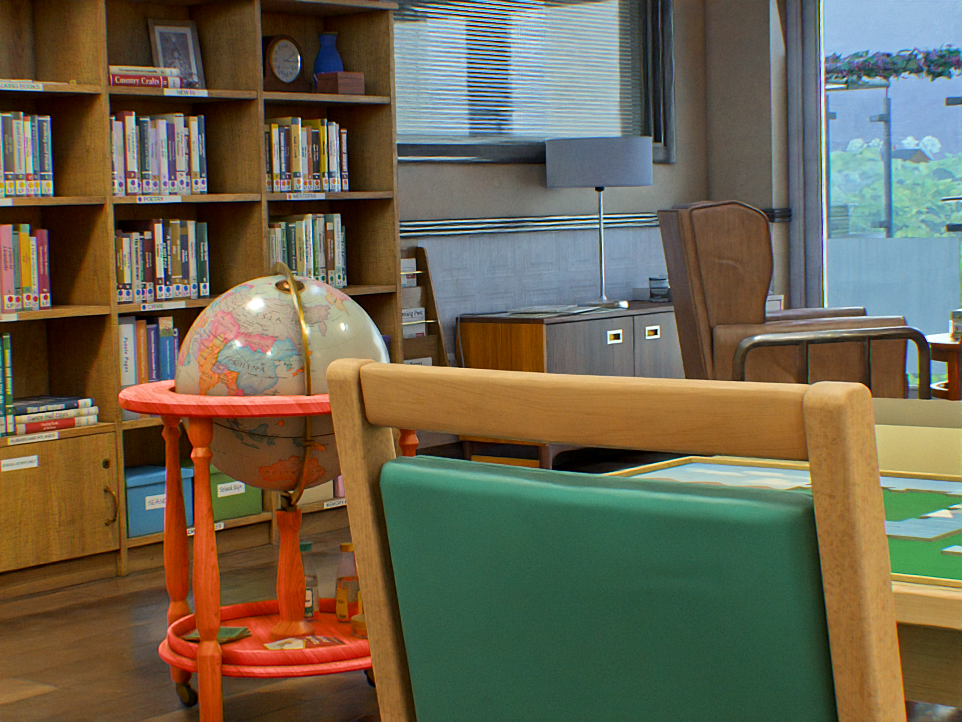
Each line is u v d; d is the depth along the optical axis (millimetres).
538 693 1325
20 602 5267
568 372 7067
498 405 1297
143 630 4869
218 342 3754
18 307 5345
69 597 5318
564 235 7739
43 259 5397
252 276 6048
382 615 1439
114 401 5575
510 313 7243
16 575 5346
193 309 6186
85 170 5577
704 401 1184
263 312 3757
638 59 8239
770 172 8333
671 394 1198
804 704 1186
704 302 6427
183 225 5827
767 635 1190
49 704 4154
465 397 1319
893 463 2029
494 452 7404
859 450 1131
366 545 1432
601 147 7305
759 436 1166
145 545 5701
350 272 6616
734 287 6404
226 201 5889
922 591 1431
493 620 1340
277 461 3765
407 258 6998
